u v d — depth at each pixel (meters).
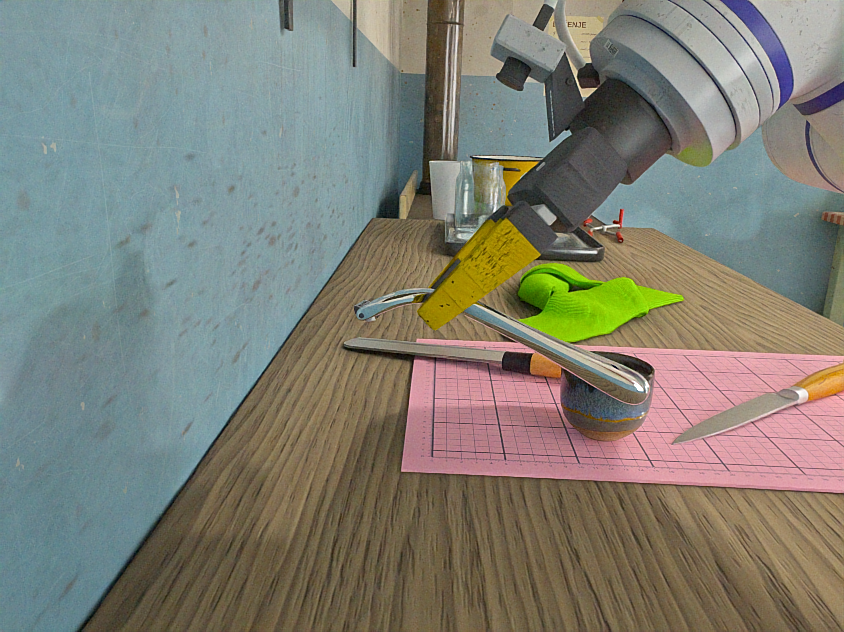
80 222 0.328
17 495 0.288
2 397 0.275
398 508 0.449
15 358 0.282
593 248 1.250
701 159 0.415
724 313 0.946
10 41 0.272
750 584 0.389
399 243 1.380
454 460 0.508
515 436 0.550
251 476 0.483
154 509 0.430
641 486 0.488
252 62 0.608
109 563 0.373
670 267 1.237
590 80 0.446
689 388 0.664
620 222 1.638
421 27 2.626
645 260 1.293
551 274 1.008
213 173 0.514
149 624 0.343
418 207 2.191
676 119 0.390
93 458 0.350
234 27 0.553
